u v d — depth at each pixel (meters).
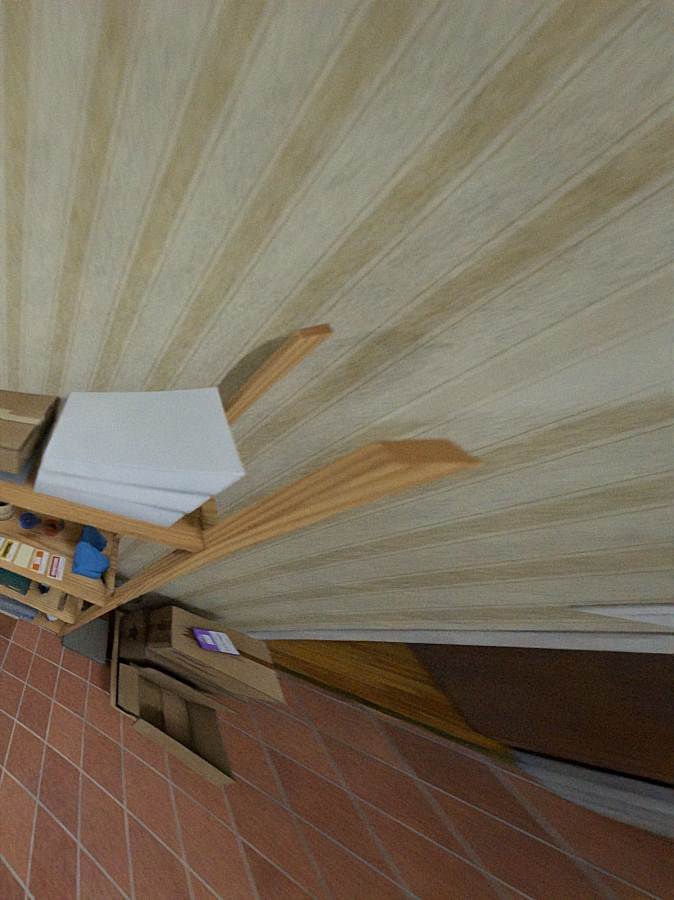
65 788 1.124
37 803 1.107
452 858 1.106
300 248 0.376
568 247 0.366
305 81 0.331
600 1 0.309
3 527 0.928
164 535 0.360
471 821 1.153
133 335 0.463
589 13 0.311
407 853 1.099
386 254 0.373
